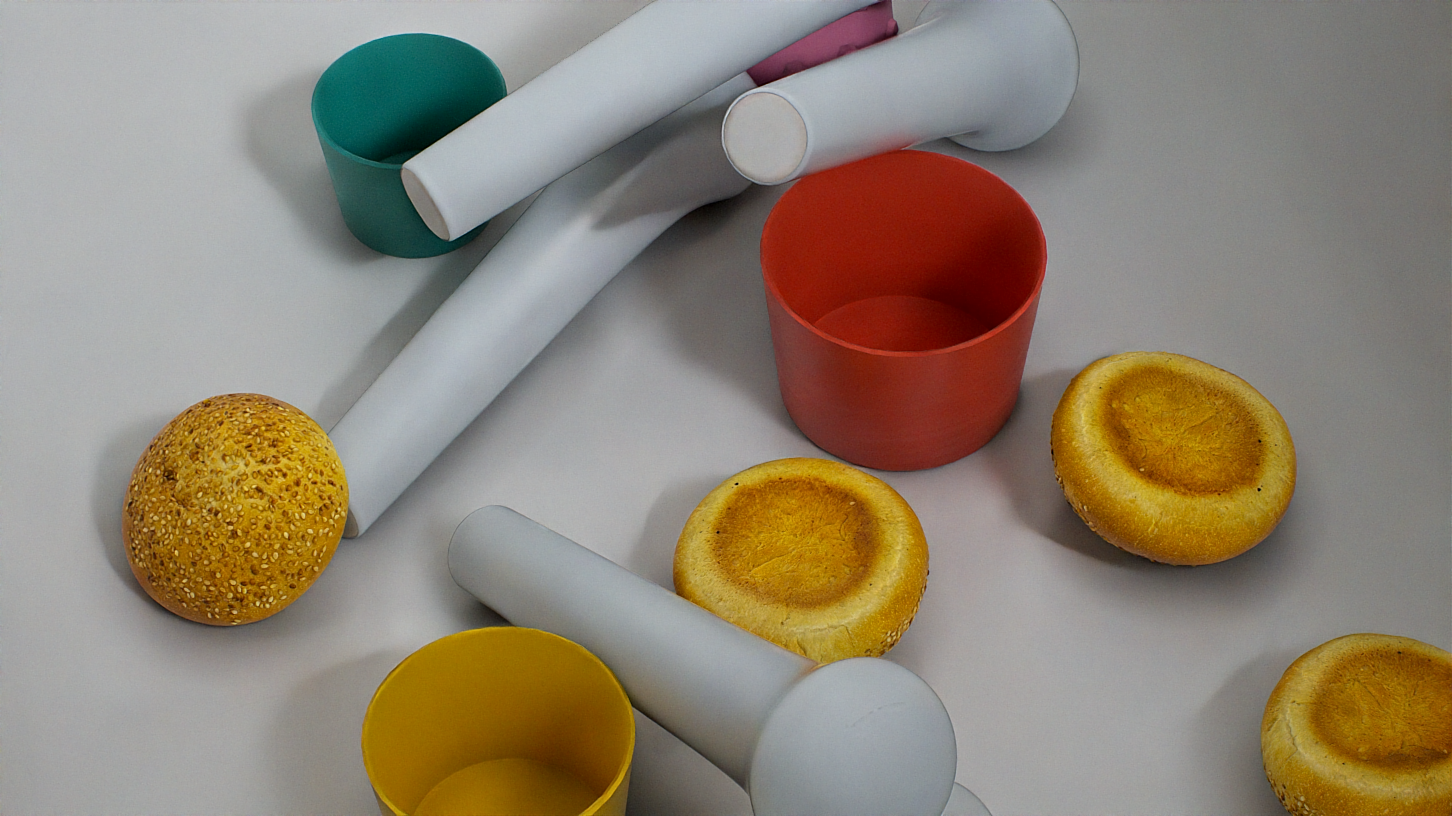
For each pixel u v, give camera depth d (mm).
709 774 1064
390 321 1182
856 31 1205
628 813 1055
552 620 1047
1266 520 1088
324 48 1264
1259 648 1089
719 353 1172
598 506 1131
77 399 1157
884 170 1148
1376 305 1163
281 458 1079
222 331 1179
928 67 1130
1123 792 1056
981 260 1160
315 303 1188
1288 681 1038
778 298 1103
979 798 1056
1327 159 1198
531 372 1167
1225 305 1177
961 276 1170
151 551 1087
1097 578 1109
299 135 1238
